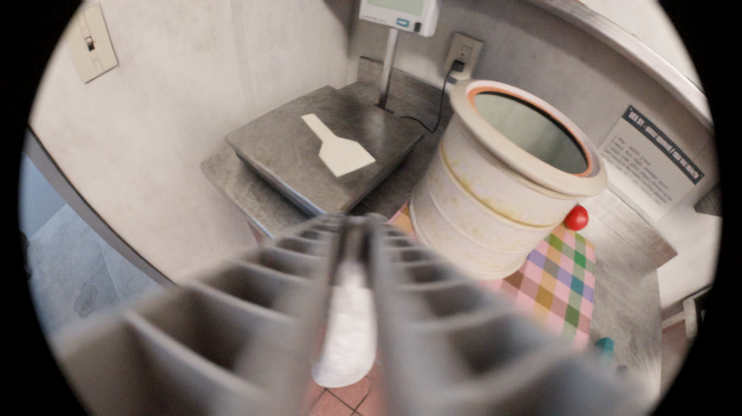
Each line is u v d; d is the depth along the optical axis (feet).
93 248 3.483
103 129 0.969
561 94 1.537
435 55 2.010
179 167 1.634
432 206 1.275
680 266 1.315
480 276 1.268
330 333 0.537
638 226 1.512
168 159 1.513
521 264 1.342
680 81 0.484
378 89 2.547
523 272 1.360
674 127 0.982
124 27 0.766
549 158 1.266
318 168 1.359
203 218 2.116
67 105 0.693
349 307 0.405
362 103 1.864
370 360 0.909
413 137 1.656
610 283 1.359
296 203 1.397
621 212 1.591
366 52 2.404
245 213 1.404
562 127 1.123
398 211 1.538
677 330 1.494
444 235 1.245
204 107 1.561
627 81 1.113
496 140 0.796
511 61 1.644
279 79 2.011
